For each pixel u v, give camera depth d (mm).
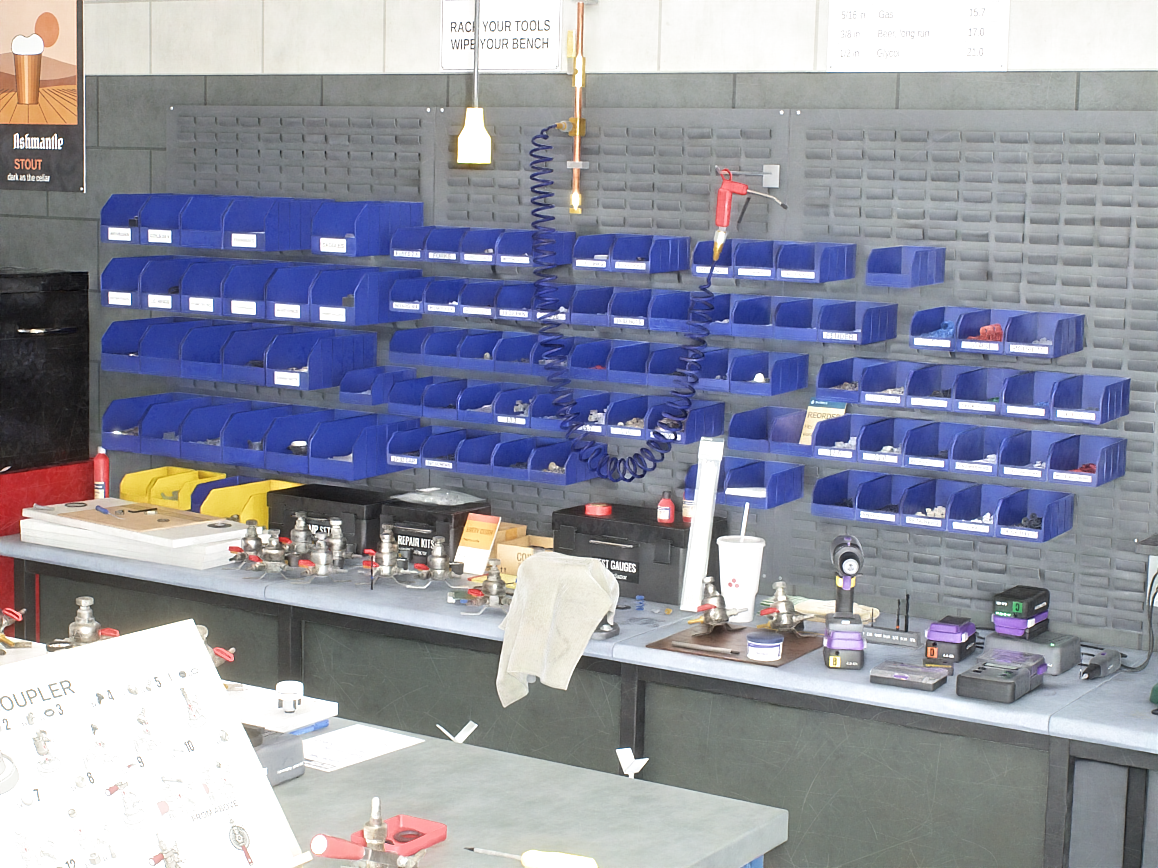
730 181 4457
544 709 4524
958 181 4425
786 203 4651
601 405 4903
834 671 4066
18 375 5356
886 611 4628
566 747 4502
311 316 5054
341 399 5143
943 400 4282
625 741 4344
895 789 4072
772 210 4670
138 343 5372
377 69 5242
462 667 4633
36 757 2306
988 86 4382
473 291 4960
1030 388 4347
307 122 5353
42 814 2272
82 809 2317
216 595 4934
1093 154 4254
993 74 4374
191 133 5571
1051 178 4307
